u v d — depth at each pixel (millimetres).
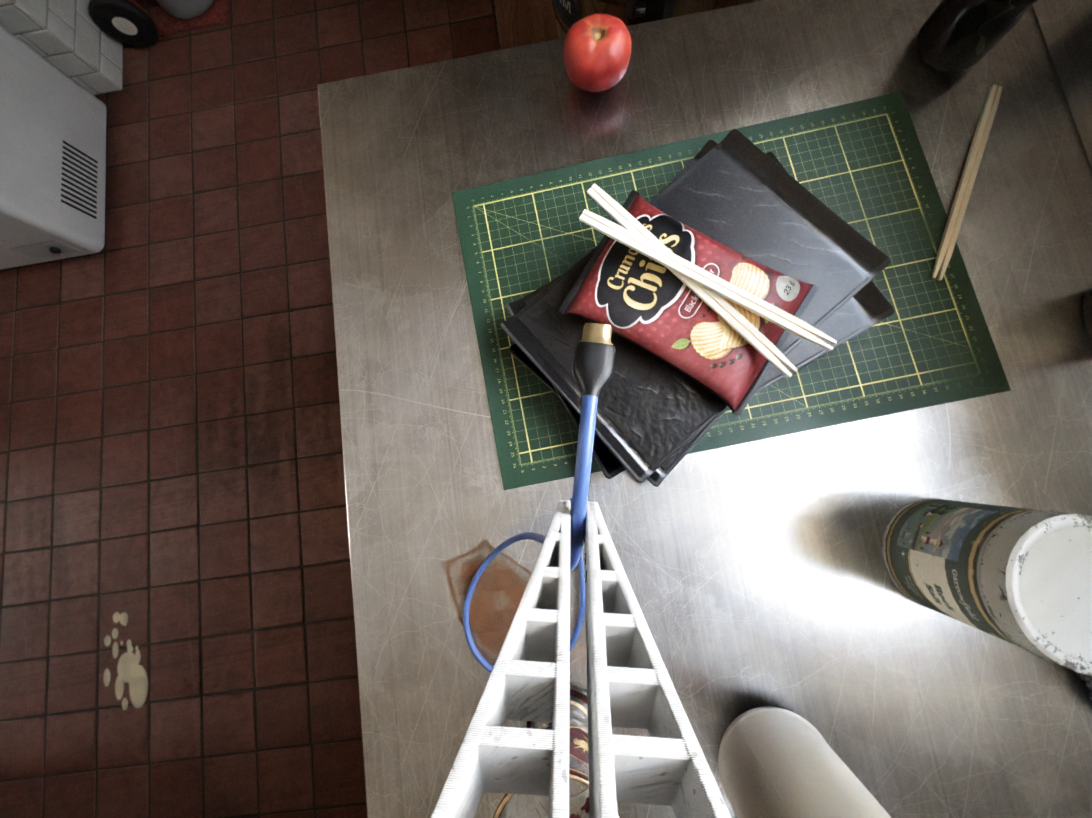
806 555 386
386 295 449
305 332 1418
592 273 373
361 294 451
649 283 353
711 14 470
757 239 395
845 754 362
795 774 287
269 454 1368
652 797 100
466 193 456
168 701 1281
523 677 104
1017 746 355
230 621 1301
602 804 83
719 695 375
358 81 488
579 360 150
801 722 345
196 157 1543
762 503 395
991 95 431
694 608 386
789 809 268
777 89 452
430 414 427
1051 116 428
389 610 403
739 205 403
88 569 1353
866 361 404
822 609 379
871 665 370
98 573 1350
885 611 375
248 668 1279
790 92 451
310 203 1485
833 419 398
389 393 433
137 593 1333
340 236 462
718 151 415
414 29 1559
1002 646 366
